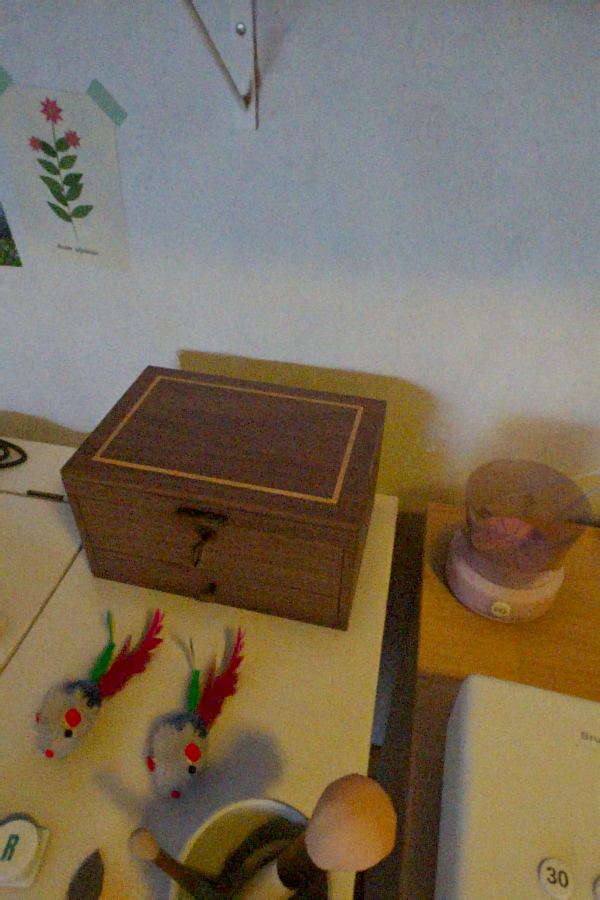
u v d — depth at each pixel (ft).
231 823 1.090
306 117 1.519
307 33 1.408
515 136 1.454
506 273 1.666
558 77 1.365
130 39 1.490
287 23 1.403
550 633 1.699
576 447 1.980
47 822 1.313
